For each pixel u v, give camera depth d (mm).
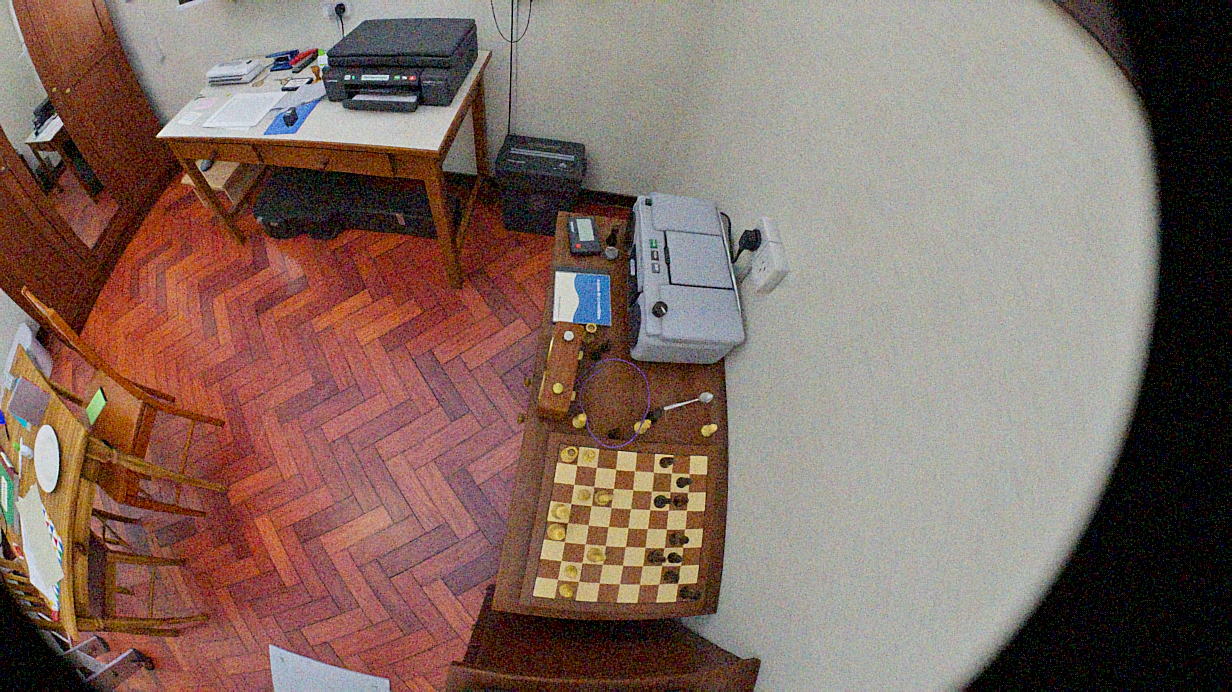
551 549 515
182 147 1099
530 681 268
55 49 754
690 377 730
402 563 900
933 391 222
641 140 1554
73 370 1033
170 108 1733
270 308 1447
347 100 1044
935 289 252
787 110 613
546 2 1170
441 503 1044
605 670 311
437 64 1026
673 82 1320
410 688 590
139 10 1162
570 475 601
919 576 124
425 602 820
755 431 562
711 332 643
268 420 1150
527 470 618
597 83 1387
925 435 213
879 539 208
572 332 701
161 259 1554
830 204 473
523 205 1595
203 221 1734
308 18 1283
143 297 1396
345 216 1648
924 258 275
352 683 557
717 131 987
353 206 1622
